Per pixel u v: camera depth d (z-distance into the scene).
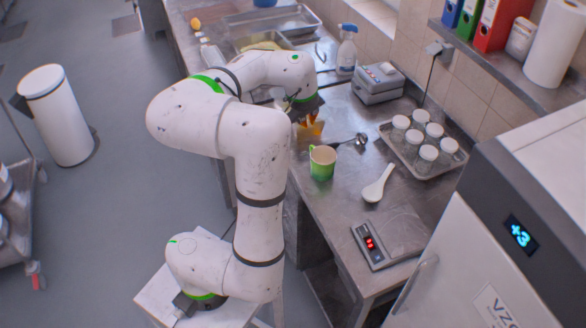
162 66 3.434
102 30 4.028
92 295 1.875
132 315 1.816
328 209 1.264
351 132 1.527
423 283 0.901
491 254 0.635
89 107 3.019
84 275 1.957
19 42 3.989
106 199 2.346
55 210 2.265
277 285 0.886
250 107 0.692
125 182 2.451
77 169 2.524
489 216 0.619
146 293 1.073
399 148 1.462
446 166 1.397
